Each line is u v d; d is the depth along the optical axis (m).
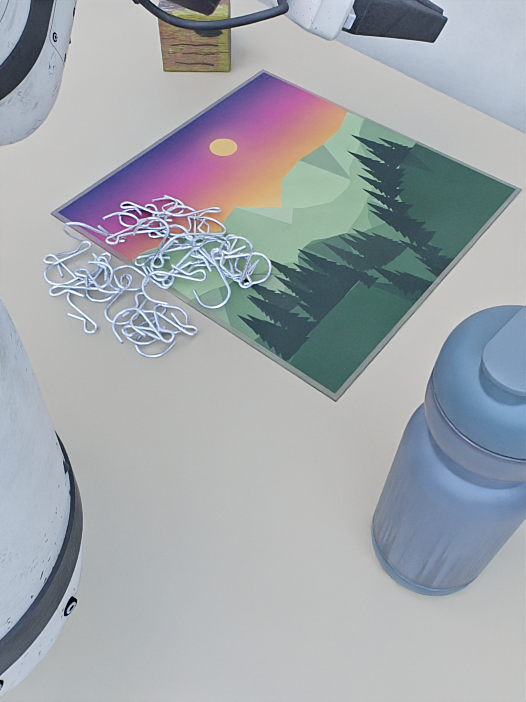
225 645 0.411
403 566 0.399
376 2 0.476
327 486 0.474
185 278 0.574
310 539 0.451
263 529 0.454
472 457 0.288
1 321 0.181
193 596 0.427
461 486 0.316
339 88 0.766
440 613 0.424
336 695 0.396
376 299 0.576
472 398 0.270
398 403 0.516
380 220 0.634
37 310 0.564
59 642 0.410
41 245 0.609
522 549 0.450
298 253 0.607
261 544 0.448
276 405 0.513
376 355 0.542
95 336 0.549
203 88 0.761
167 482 0.473
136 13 0.855
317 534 0.453
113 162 0.681
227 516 0.459
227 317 0.561
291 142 0.702
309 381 0.524
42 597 0.225
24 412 0.190
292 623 0.419
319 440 0.496
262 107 0.738
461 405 0.275
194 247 0.587
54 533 0.227
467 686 0.400
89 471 0.477
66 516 0.240
